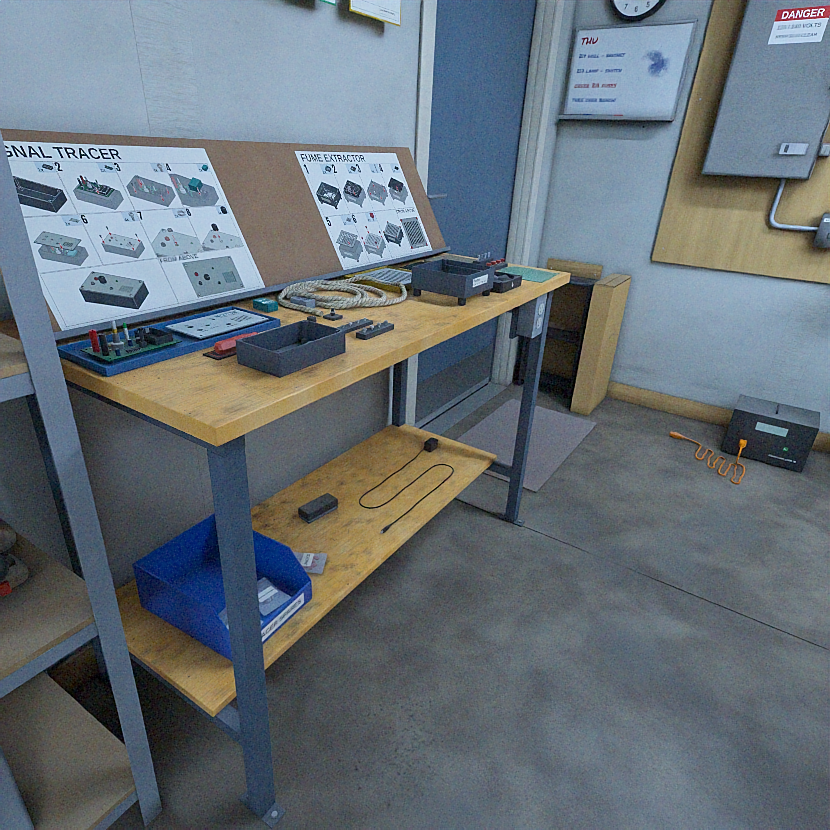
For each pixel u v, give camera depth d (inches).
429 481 70.42
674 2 92.26
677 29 92.76
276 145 52.69
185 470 56.20
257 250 48.39
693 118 95.21
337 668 55.51
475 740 49.66
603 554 73.04
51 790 40.26
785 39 82.64
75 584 35.92
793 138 85.65
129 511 52.21
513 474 75.05
